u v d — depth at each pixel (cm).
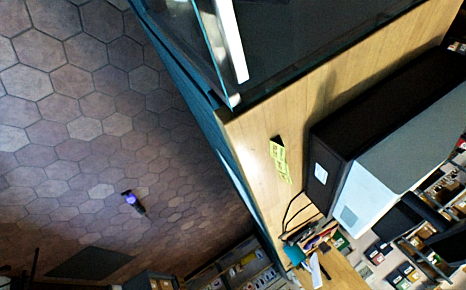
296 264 106.2
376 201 39.8
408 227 43.2
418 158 36.3
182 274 346.7
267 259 366.8
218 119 31.9
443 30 46.1
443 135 37.5
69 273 193.5
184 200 211.7
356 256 340.2
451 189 352.7
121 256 219.1
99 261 205.1
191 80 53.6
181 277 348.5
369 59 38.6
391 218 46.6
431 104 41.2
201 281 370.6
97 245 188.5
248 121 32.6
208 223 272.5
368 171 37.0
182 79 69.3
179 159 170.9
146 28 82.1
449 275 277.5
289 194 63.5
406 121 39.9
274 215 69.3
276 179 51.7
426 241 37.8
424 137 38.1
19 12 78.3
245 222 337.7
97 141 126.0
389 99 42.9
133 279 261.7
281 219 76.5
